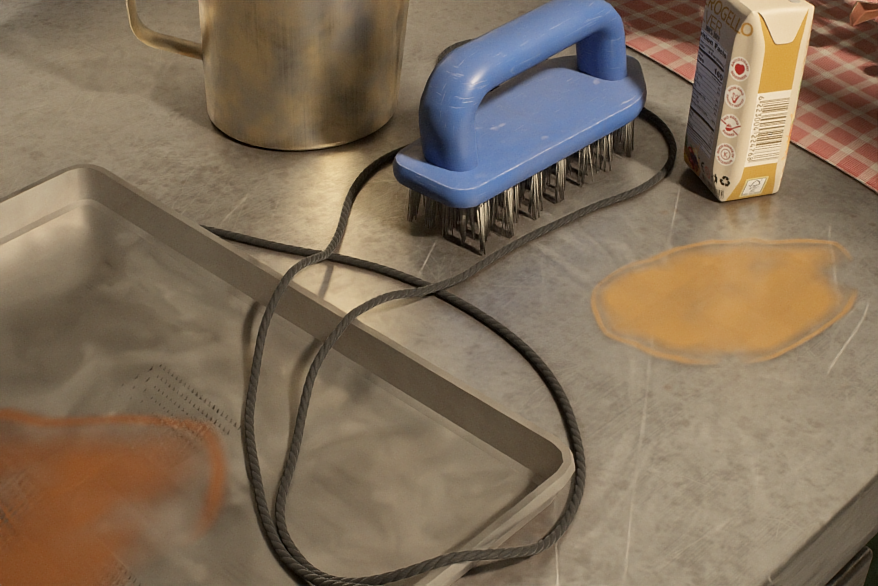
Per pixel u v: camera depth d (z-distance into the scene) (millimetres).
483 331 571
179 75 756
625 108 656
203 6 668
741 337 567
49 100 733
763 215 645
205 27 675
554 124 639
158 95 737
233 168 675
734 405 533
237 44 659
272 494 488
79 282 591
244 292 583
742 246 624
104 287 589
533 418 527
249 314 574
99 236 621
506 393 539
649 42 792
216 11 657
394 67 698
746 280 600
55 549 463
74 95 737
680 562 466
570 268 608
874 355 559
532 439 493
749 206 652
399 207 647
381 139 699
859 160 686
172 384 537
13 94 739
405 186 614
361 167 676
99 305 578
